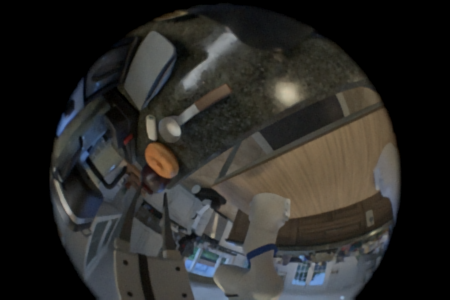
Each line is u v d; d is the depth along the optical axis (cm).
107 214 59.7
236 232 115.8
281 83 7.3
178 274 8.3
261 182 36.6
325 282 150.6
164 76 7.8
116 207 112.6
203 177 199.7
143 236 174.0
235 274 25.5
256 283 19.6
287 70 5.8
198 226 245.0
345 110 33.4
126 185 122.6
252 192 42.8
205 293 178.0
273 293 15.3
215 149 17.9
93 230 30.8
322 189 27.3
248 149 121.2
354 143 12.2
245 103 10.6
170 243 12.1
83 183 9.5
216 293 198.4
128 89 8.5
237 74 8.1
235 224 125.8
